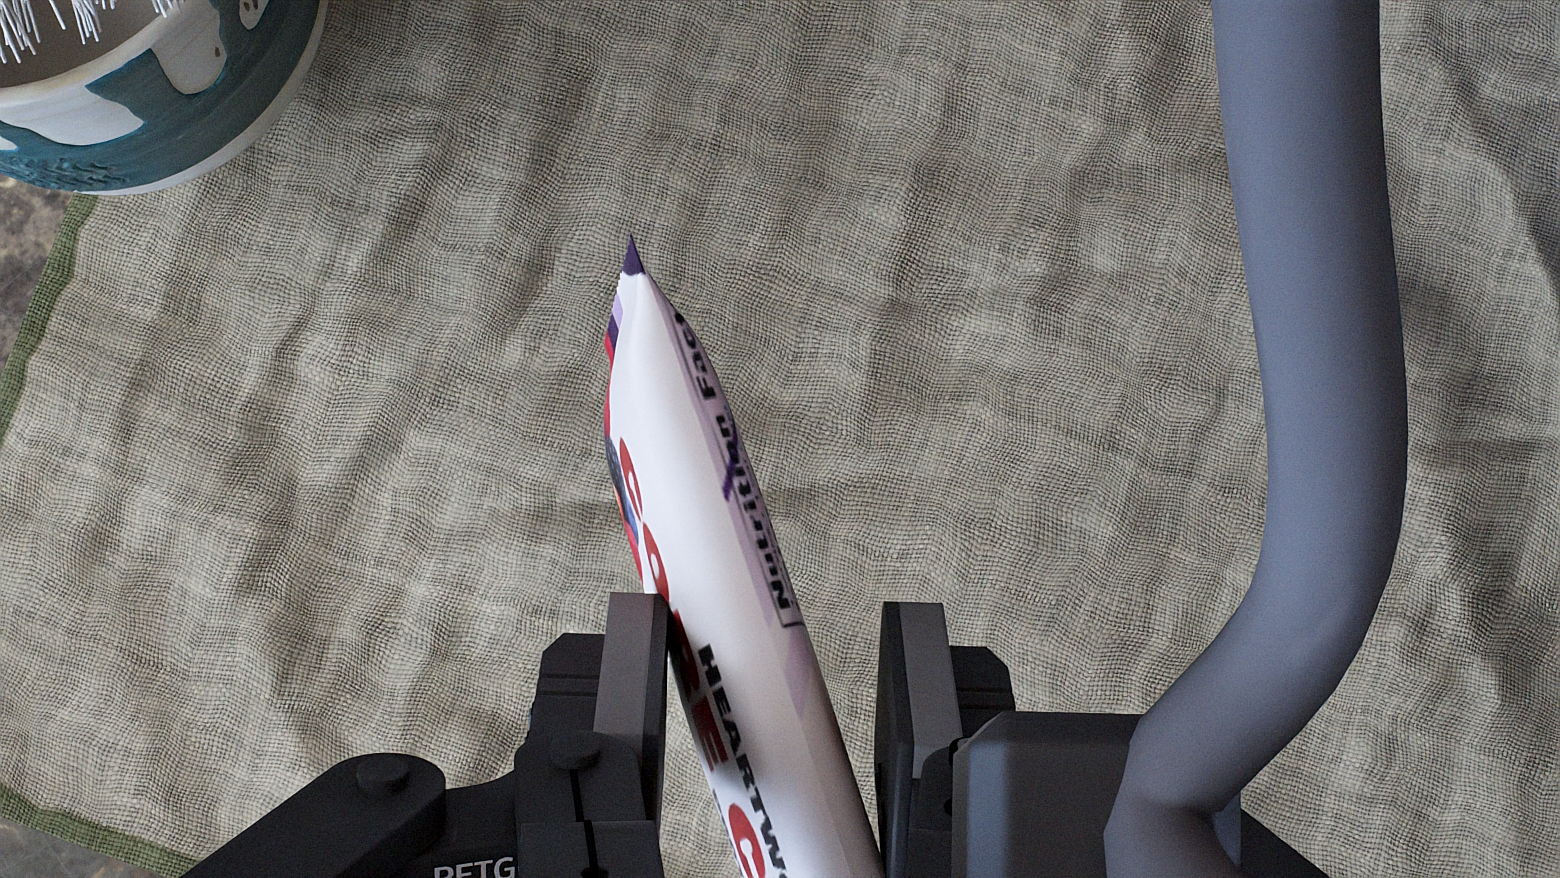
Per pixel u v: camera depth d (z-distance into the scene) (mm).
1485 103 461
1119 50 461
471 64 458
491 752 440
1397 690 445
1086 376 452
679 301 452
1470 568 448
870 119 458
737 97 458
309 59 428
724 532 285
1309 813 441
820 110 458
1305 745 443
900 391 450
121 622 442
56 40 444
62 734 439
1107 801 114
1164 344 453
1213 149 459
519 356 451
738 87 459
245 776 439
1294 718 110
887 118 458
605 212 455
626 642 286
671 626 297
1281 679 108
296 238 453
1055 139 458
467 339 451
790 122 458
